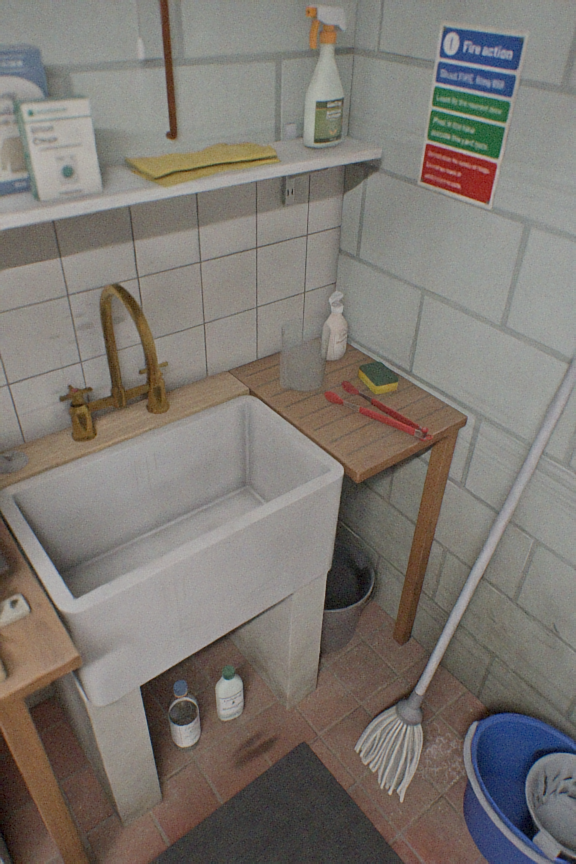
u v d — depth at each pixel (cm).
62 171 101.1
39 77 98.4
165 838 158.0
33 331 126.2
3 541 115.7
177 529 157.0
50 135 97.4
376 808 165.0
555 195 115.8
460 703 188.5
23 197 103.0
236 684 174.4
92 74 110.8
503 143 119.8
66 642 99.5
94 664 114.4
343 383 157.8
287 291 162.8
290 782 168.8
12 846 155.5
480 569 138.7
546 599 153.0
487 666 180.4
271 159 123.9
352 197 156.9
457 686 192.8
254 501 165.7
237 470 164.7
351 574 205.6
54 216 100.8
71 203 101.6
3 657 97.2
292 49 131.6
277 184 144.6
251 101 131.8
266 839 157.8
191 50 119.1
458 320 144.0
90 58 109.3
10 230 114.1
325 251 164.1
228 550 121.9
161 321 143.6
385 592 208.9
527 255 124.5
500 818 142.1
